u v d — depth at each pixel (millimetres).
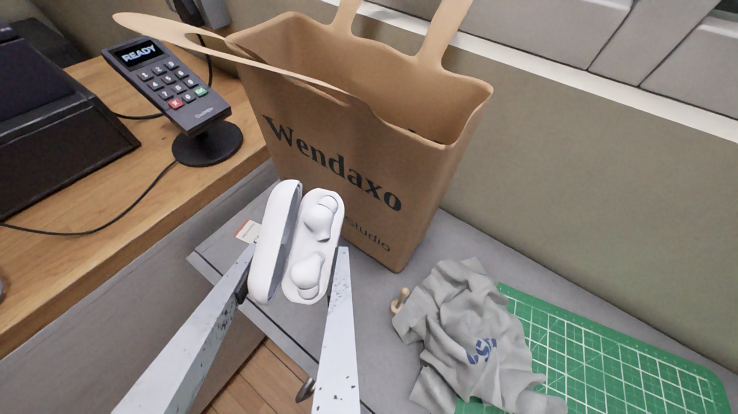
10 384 350
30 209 410
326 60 333
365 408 334
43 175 404
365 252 449
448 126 293
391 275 435
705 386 360
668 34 230
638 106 247
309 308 399
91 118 417
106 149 453
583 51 270
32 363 360
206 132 498
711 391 357
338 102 222
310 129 293
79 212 411
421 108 296
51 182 416
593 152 292
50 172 409
